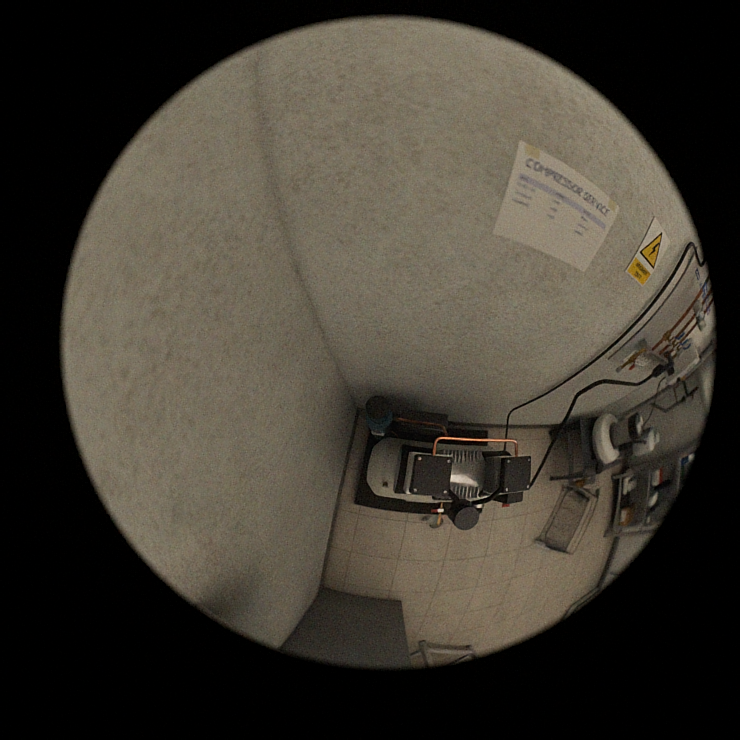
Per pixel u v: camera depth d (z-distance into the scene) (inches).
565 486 31.36
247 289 8.97
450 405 34.54
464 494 19.17
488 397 28.84
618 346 12.27
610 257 6.50
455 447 31.06
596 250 6.79
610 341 12.26
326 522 26.79
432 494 15.12
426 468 16.72
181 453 4.47
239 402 9.20
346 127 5.33
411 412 26.25
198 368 6.18
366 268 13.05
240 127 3.34
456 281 12.57
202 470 5.50
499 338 16.53
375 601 17.05
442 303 14.54
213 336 7.04
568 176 4.41
